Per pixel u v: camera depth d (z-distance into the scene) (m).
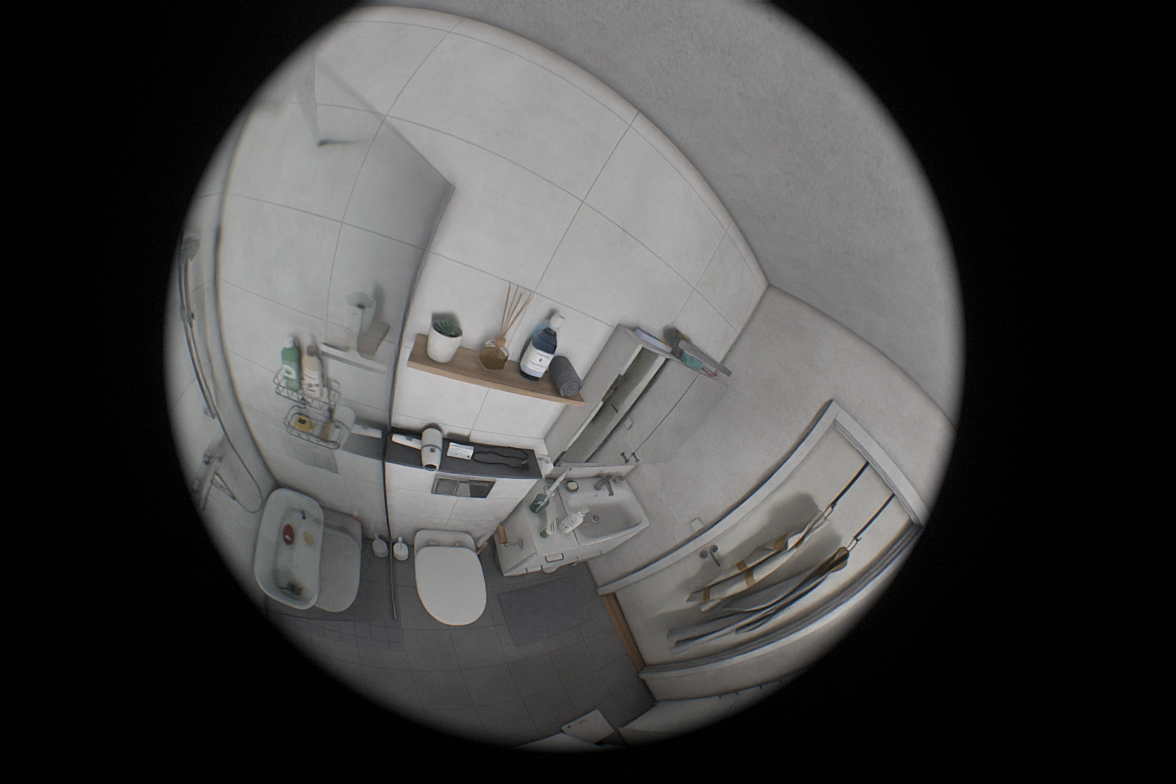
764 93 0.181
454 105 0.361
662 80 0.314
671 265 0.814
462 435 0.907
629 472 1.619
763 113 0.233
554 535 0.965
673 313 0.939
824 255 0.476
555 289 0.725
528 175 0.527
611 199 0.626
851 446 0.562
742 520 0.939
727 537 0.959
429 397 0.767
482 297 0.662
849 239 0.316
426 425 0.823
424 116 0.350
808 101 0.119
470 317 0.680
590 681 0.564
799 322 0.904
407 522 0.914
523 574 1.295
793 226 0.509
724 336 1.163
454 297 0.633
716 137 0.415
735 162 0.461
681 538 1.093
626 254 0.737
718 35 0.112
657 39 0.191
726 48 0.133
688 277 0.869
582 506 1.350
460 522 1.034
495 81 0.352
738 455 1.030
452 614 0.610
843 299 0.542
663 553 1.134
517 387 0.686
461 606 0.671
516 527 1.045
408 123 0.345
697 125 0.415
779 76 0.118
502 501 1.010
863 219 0.220
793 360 0.904
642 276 0.799
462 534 1.084
